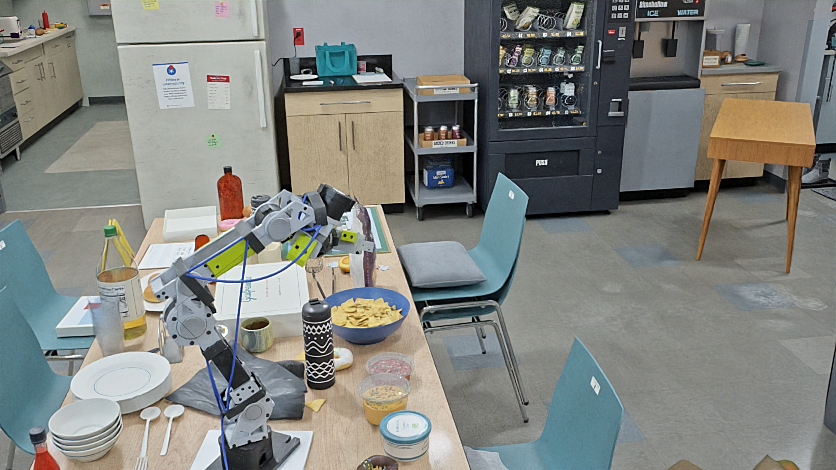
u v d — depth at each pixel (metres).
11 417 2.120
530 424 2.950
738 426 2.922
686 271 4.280
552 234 4.841
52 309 2.888
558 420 1.987
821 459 2.732
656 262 4.404
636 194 5.433
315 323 1.776
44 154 6.851
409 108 5.505
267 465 1.552
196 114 4.522
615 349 3.479
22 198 5.667
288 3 5.121
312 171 4.968
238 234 1.396
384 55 5.327
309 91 4.747
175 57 4.390
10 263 2.737
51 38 7.680
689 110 5.166
